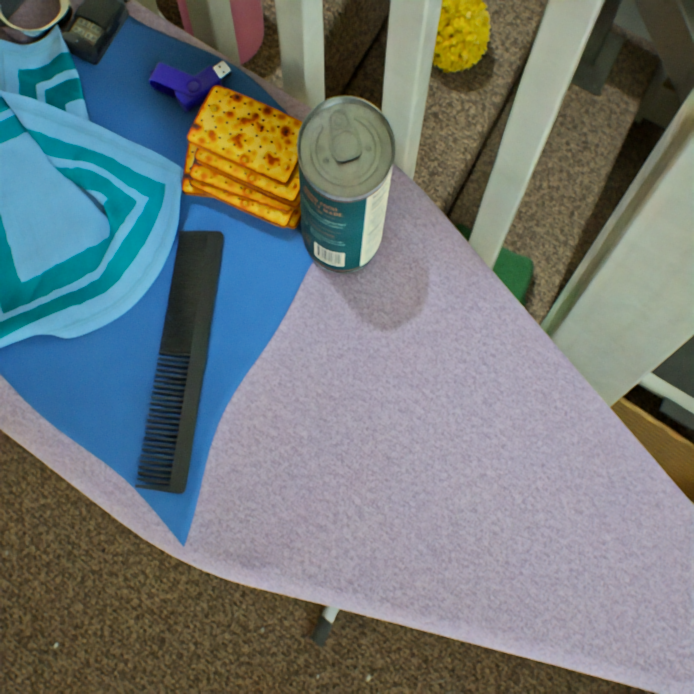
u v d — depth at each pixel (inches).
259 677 48.35
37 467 53.11
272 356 19.89
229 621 49.51
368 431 19.17
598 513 18.45
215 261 20.64
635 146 62.04
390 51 21.31
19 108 21.83
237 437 19.13
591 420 19.25
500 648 17.71
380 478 18.75
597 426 19.20
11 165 21.87
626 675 17.30
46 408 19.39
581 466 18.85
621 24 56.56
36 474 52.94
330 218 17.93
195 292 20.36
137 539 51.35
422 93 22.99
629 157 61.68
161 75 22.49
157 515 18.47
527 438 19.09
